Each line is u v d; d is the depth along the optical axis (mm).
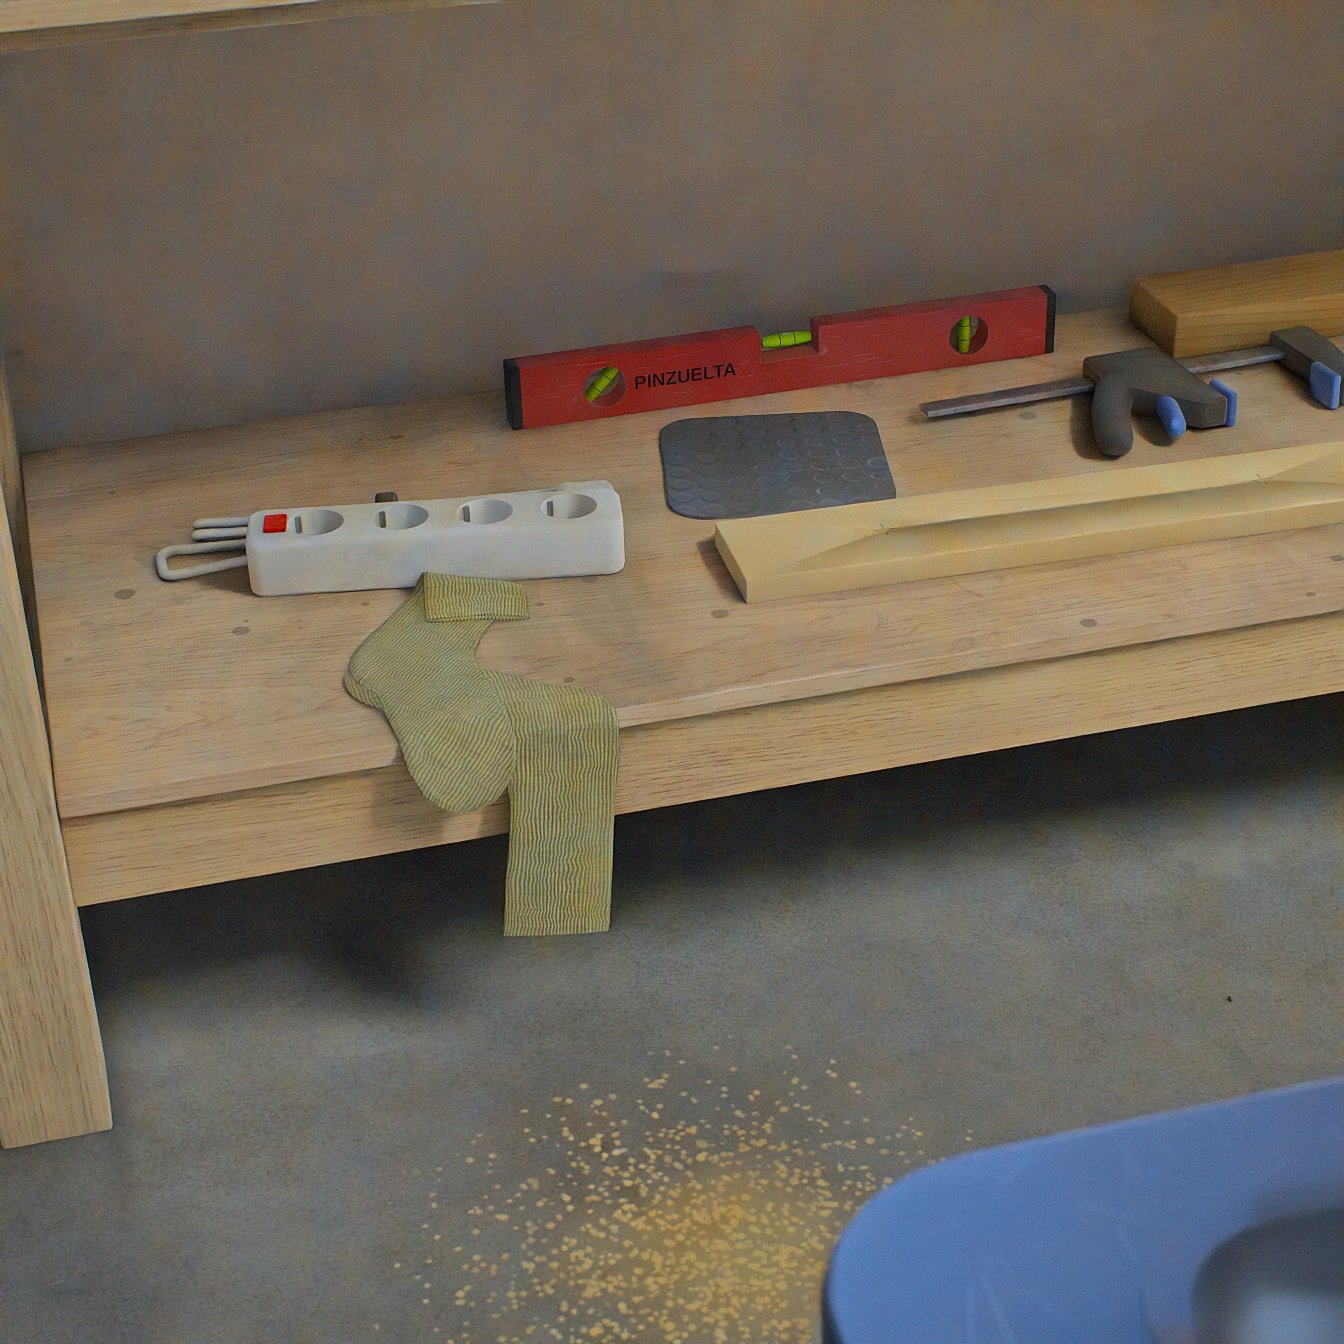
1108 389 1932
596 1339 1465
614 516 1735
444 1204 1568
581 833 1629
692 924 1813
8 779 1493
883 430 1940
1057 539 1739
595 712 1592
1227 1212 449
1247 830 1895
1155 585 1715
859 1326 452
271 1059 1695
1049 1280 461
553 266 2048
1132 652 1691
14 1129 1616
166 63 1889
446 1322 1481
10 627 1447
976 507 1781
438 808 1609
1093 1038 1689
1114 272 2184
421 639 1674
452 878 1871
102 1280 1519
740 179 2053
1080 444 1909
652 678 1627
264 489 1883
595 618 1698
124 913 1845
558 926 1661
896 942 1787
